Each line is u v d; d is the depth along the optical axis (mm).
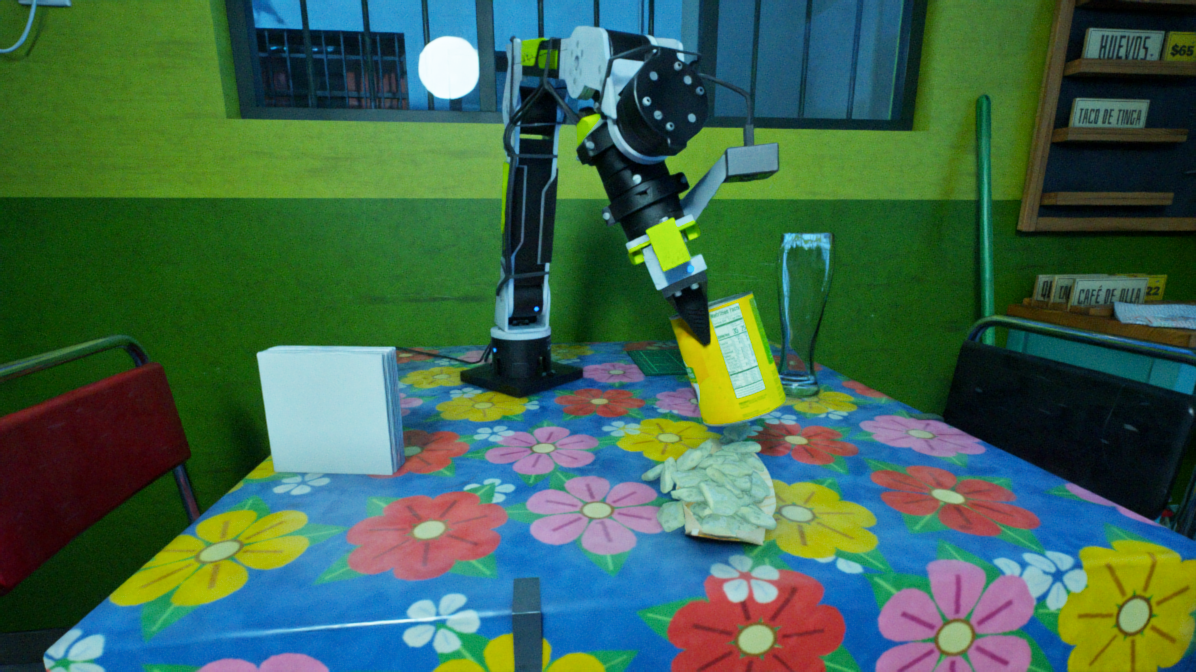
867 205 1223
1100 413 739
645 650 353
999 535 416
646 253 397
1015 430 859
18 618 1208
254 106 1089
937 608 373
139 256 1073
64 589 1205
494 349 810
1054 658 389
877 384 1327
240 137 1047
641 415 684
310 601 345
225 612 336
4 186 1020
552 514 449
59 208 1038
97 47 988
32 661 1226
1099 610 388
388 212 1108
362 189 1094
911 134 1199
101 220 1051
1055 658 389
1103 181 1249
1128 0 1122
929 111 1199
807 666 369
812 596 360
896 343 1308
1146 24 1179
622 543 407
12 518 561
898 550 397
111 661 313
